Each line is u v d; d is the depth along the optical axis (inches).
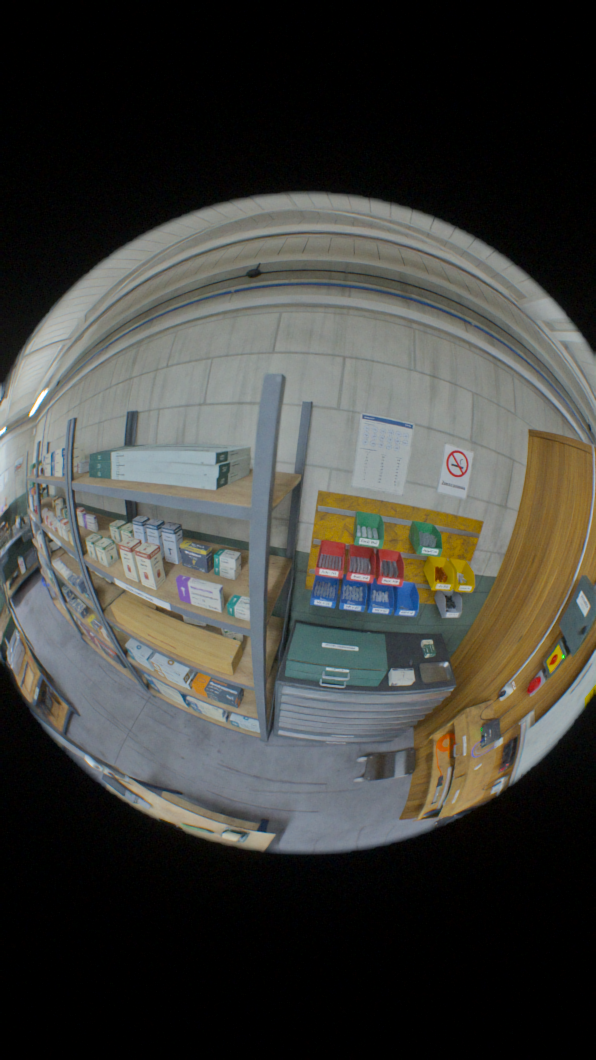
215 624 28.20
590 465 9.58
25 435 35.55
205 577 35.88
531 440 29.32
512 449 32.57
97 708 27.79
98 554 31.11
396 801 14.34
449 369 30.46
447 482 37.44
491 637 35.97
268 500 21.60
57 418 44.41
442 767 16.89
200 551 35.83
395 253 18.19
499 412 30.83
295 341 33.23
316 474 40.75
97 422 42.90
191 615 28.49
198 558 36.37
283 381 18.59
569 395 17.31
